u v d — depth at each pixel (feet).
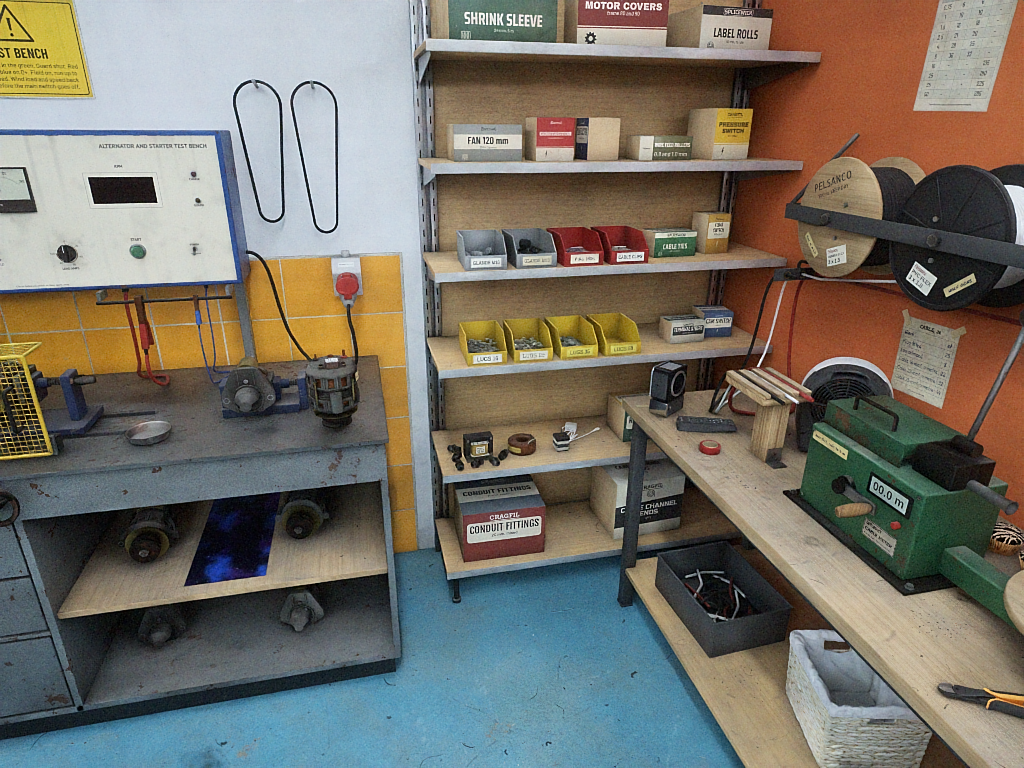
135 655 6.505
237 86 6.293
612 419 7.994
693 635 6.504
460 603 7.765
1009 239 4.021
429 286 7.341
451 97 6.714
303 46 6.296
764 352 6.711
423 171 6.807
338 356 5.625
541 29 5.800
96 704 5.973
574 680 6.697
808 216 5.695
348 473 5.623
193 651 6.559
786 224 7.039
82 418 5.639
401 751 5.929
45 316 6.629
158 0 5.904
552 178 7.261
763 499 5.042
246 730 6.125
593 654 7.028
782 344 7.278
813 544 4.503
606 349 6.913
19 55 5.809
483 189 7.132
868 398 4.781
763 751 5.324
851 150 6.040
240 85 6.158
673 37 6.584
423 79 6.609
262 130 6.481
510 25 5.727
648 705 6.414
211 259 6.205
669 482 7.993
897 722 4.979
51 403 6.198
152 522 6.193
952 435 4.214
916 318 5.482
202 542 6.554
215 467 5.327
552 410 8.360
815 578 4.164
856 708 4.896
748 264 6.871
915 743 5.019
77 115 6.084
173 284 6.211
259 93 6.357
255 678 6.273
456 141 6.042
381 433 5.636
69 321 6.699
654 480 7.918
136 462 5.131
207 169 5.917
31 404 5.437
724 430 6.105
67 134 5.576
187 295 6.867
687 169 6.330
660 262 6.702
